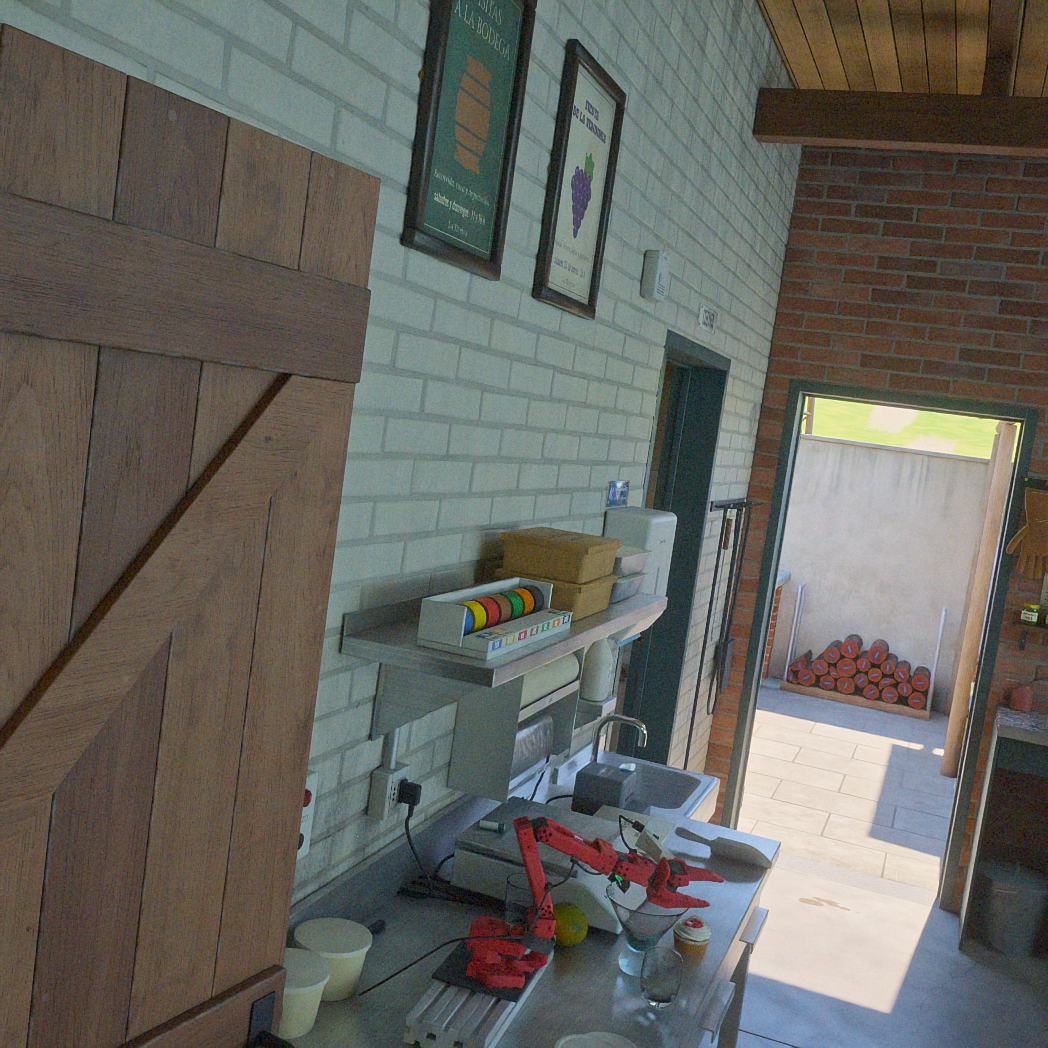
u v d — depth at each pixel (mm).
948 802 6457
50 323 980
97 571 1091
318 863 1870
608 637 3077
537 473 2533
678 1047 1741
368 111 1641
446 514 2120
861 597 8998
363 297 1342
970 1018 3928
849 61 4192
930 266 4792
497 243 2085
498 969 1771
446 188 1883
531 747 2480
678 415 4304
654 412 3375
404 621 1995
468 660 1761
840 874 5110
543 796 2799
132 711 1159
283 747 1380
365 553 1847
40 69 953
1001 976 4293
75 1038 1165
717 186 3661
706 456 4286
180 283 1098
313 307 1269
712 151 3529
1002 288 4697
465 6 1842
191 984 1306
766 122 3969
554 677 2466
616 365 2957
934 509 8788
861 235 4883
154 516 1142
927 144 3806
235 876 1342
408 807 2032
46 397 1010
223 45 1327
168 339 1096
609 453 3019
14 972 1084
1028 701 4652
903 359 4842
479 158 1981
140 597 1122
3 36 920
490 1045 1643
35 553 1027
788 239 4988
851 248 4895
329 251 1304
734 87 3645
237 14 1340
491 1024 1652
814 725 7847
